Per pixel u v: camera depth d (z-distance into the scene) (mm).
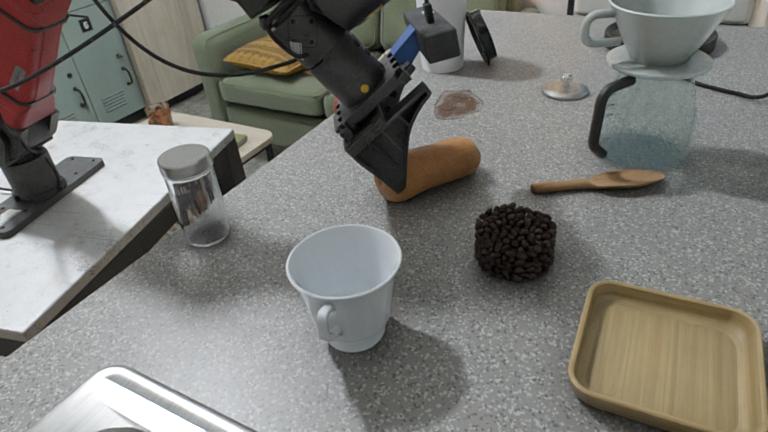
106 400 426
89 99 2808
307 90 2184
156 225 772
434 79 918
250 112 2404
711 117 734
